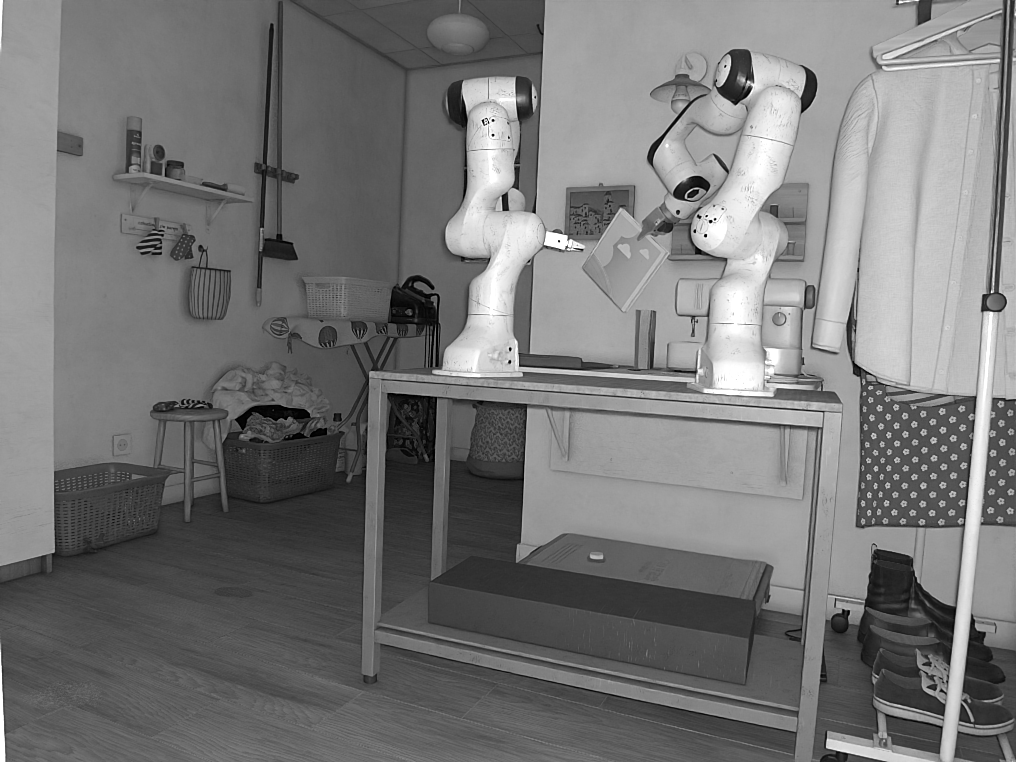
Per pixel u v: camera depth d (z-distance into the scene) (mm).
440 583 1767
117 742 1458
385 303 4314
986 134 1465
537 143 4563
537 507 2708
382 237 4812
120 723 1529
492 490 4013
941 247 1484
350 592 2382
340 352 4498
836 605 2197
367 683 1772
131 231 3118
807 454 2317
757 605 1970
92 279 2979
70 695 1629
